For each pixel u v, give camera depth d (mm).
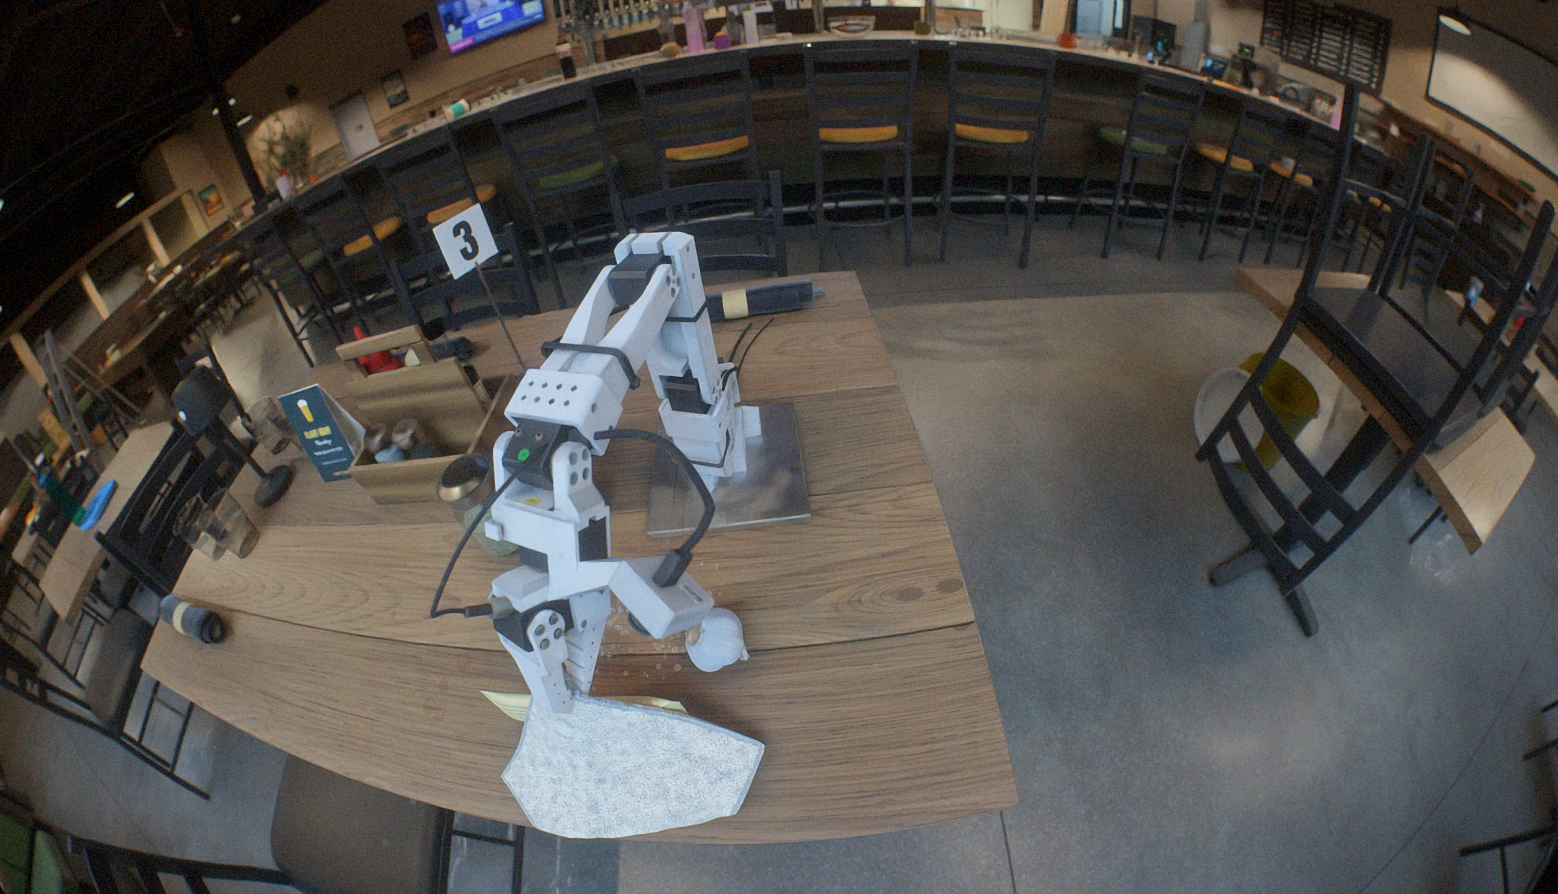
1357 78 2451
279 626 395
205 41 2020
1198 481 1232
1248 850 499
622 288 301
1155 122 1714
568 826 267
